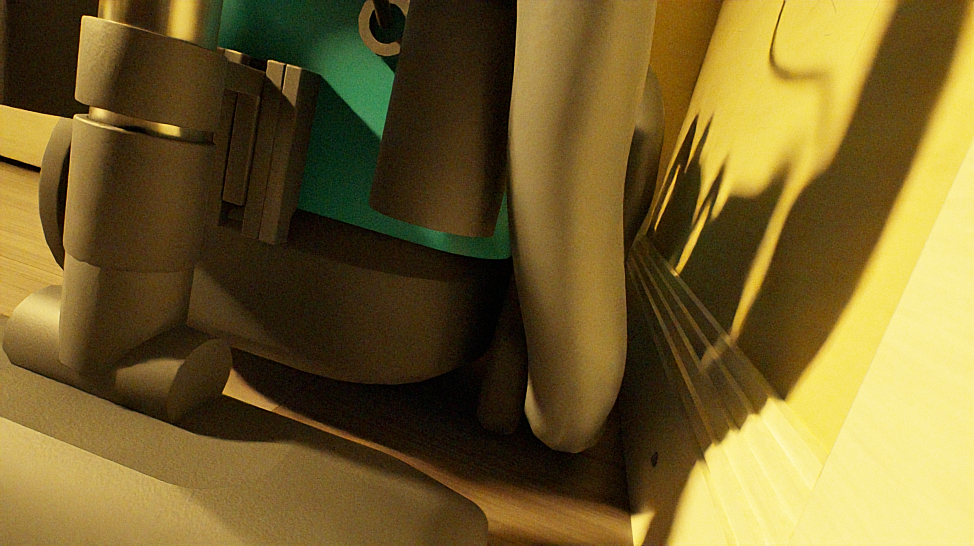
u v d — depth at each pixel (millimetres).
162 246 170
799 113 249
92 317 169
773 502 146
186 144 166
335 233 231
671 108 641
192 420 181
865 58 197
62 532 142
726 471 175
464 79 168
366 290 241
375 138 223
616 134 152
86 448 156
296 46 224
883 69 181
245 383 301
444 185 175
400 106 177
